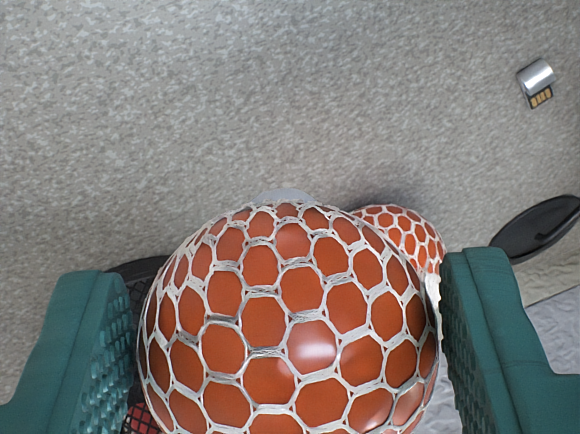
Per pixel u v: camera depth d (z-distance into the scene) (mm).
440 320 563
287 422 165
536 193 504
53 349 157
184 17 299
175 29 301
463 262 173
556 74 419
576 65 420
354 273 170
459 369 164
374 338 167
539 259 578
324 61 344
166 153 347
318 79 351
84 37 288
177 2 292
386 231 405
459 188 464
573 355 553
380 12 336
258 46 323
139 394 362
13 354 410
